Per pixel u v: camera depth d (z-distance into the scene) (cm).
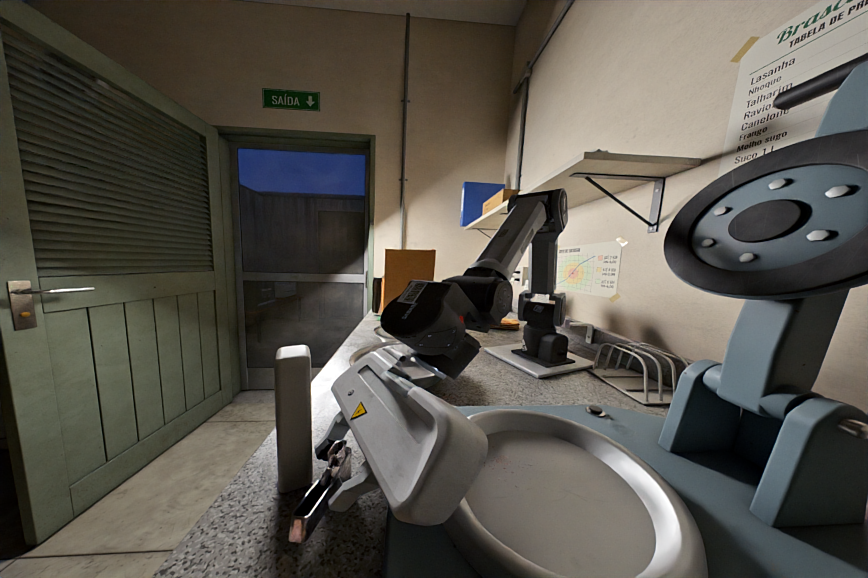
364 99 146.4
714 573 16.1
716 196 24.3
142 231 106.3
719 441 26.8
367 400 24.9
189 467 111.5
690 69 52.4
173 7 134.5
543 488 21.9
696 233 25.5
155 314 113.3
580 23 88.4
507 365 53.1
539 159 113.9
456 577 15.6
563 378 47.6
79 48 84.5
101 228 94.2
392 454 18.5
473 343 25.5
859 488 19.0
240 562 17.5
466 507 18.5
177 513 91.4
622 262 67.5
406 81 144.6
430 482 15.4
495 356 58.1
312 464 23.8
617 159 48.6
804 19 37.1
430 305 21.3
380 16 141.5
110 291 95.6
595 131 79.2
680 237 26.6
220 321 149.8
